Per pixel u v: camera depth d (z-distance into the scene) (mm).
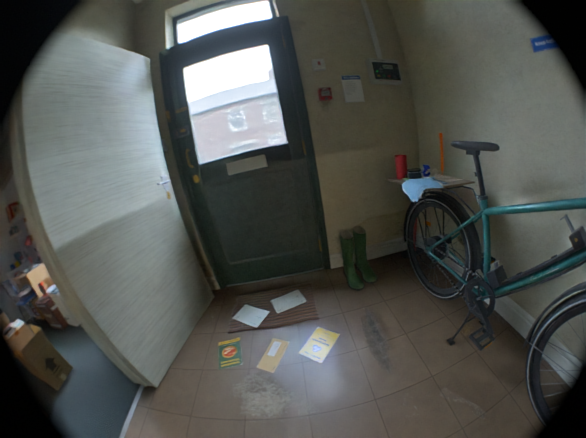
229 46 1005
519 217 628
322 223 1535
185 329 1127
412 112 1288
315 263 1677
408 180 945
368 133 1335
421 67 1002
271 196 1447
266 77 1145
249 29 968
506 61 401
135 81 777
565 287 346
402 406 564
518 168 580
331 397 693
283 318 1232
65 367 611
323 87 1191
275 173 1391
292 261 1649
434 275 1286
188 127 1192
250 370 887
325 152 1363
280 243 1587
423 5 643
